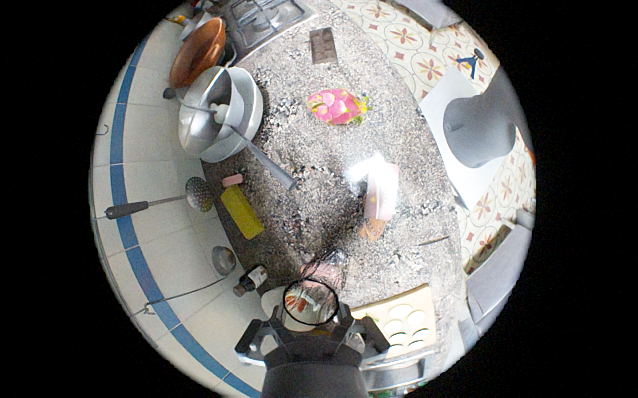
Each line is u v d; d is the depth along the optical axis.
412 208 0.337
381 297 0.378
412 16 0.838
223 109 0.347
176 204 0.374
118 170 0.209
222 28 0.299
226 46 0.422
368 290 0.386
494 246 0.885
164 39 0.335
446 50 0.827
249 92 0.394
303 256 0.426
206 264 0.391
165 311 0.205
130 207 0.197
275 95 0.396
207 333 0.267
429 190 0.320
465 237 1.012
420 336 0.317
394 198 0.325
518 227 0.533
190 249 0.364
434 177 0.314
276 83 0.392
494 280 0.501
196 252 0.378
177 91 0.450
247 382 0.228
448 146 0.417
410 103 0.309
